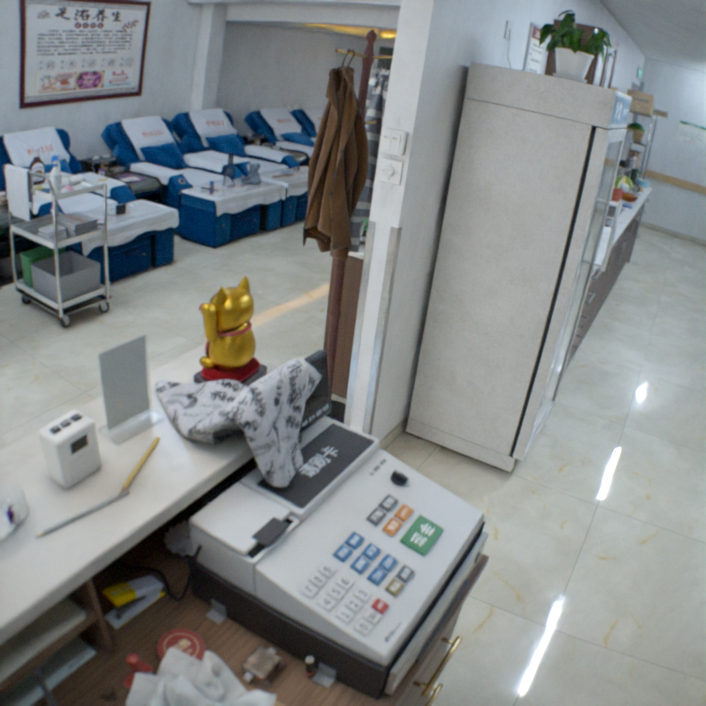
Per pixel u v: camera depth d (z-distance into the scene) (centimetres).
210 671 76.3
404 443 284.7
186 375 116.8
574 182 215.5
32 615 61.0
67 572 66.8
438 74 203.5
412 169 210.8
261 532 88.3
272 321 382.1
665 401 358.4
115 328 341.3
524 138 218.2
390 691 82.6
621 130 236.7
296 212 580.7
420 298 258.6
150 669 78.4
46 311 345.7
